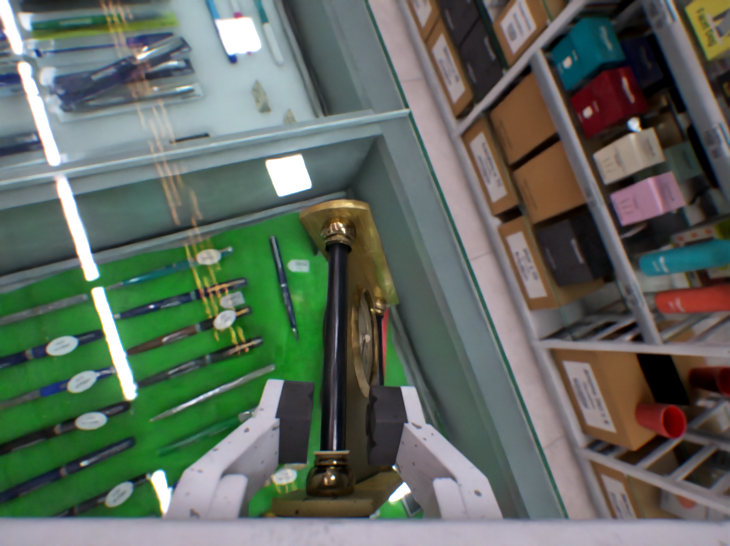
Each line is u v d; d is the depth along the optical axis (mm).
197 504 66
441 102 1399
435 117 1419
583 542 62
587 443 1326
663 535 65
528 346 1371
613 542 62
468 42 1185
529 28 971
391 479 135
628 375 1182
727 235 875
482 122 1259
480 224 1398
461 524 62
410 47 1439
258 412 90
